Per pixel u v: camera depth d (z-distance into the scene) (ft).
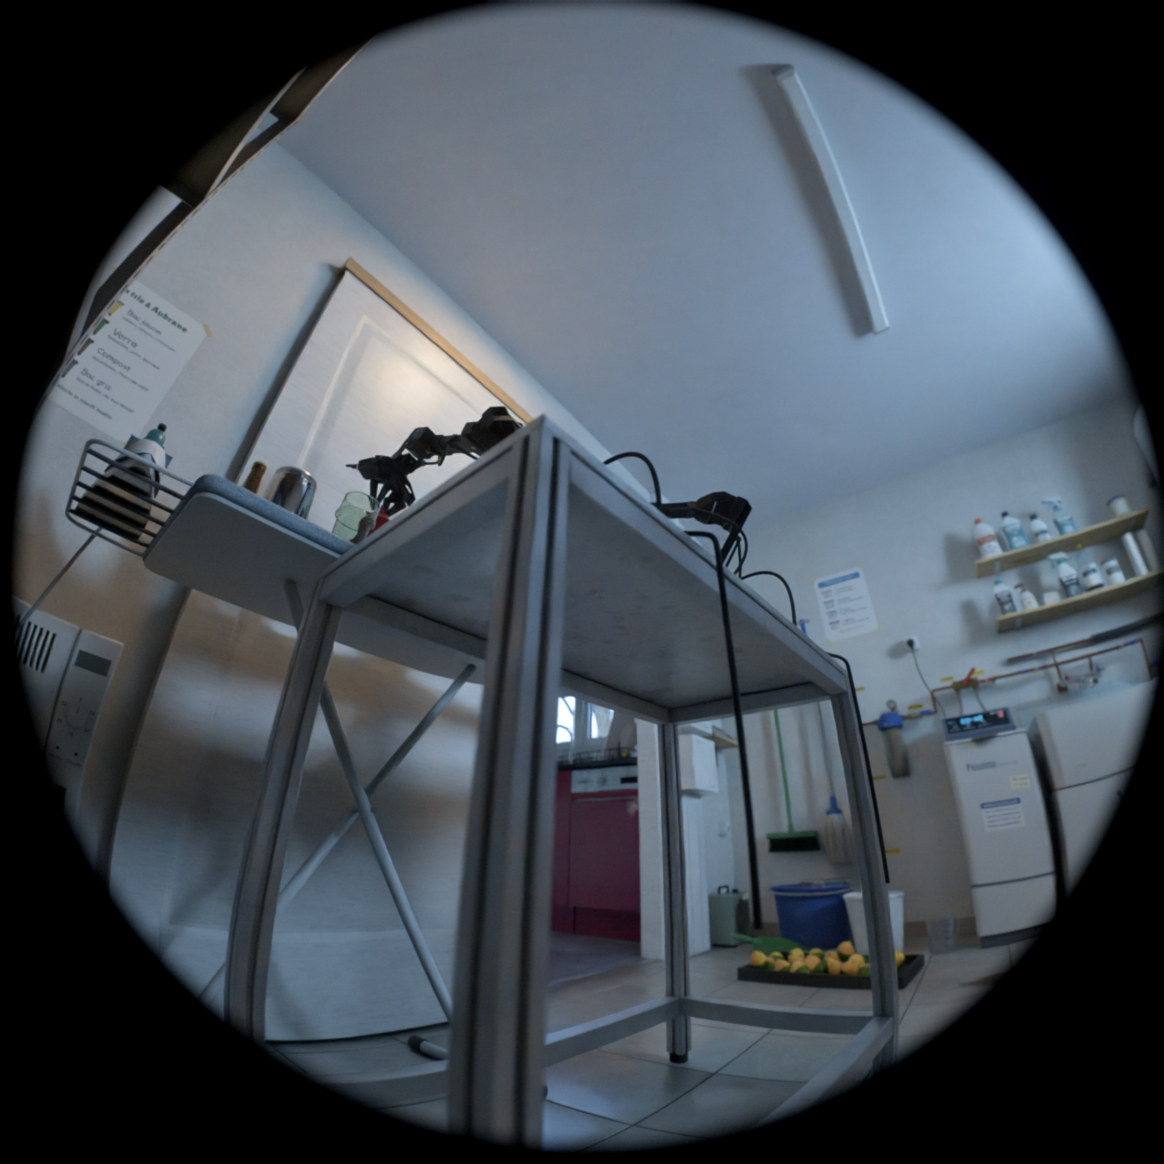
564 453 1.497
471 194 5.638
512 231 6.050
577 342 7.502
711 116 4.842
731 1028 3.668
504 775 0.991
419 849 4.027
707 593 2.095
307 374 4.428
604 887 8.189
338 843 3.512
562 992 4.824
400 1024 3.353
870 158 5.044
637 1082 2.697
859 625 9.311
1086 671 6.721
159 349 3.499
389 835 3.857
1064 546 7.321
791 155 5.133
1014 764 5.771
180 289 3.727
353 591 2.137
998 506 8.519
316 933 3.175
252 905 1.624
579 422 8.921
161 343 3.520
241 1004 1.440
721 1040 3.404
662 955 6.441
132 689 2.865
